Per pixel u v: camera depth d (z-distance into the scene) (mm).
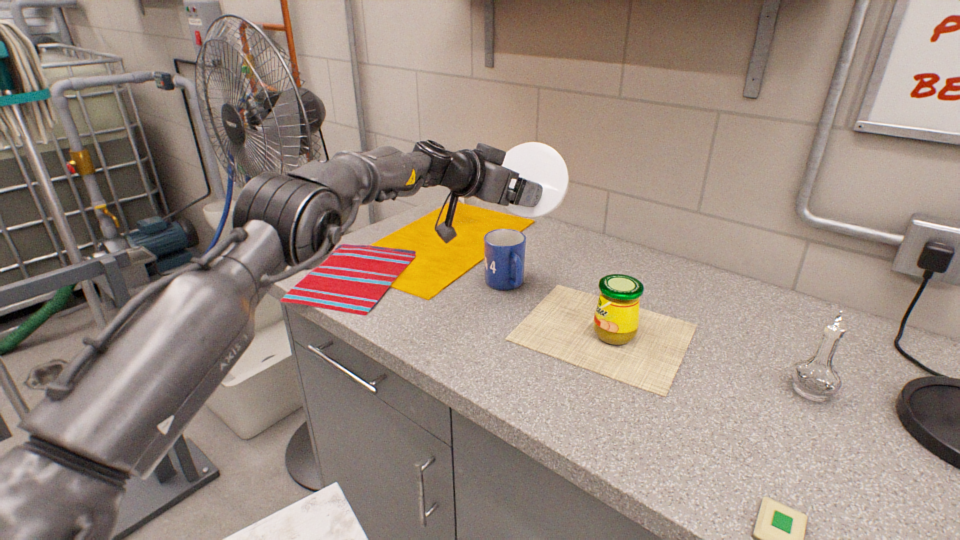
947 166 791
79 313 2551
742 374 782
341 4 1514
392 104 1532
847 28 787
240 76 1107
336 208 435
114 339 312
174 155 2763
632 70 1044
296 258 411
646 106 1052
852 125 848
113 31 2674
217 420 1928
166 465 1644
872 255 897
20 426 277
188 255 2632
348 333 894
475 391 747
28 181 2277
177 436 331
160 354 311
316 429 1274
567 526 763
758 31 878
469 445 853
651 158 1086
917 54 757
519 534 856
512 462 793
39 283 1213
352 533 641
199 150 2496
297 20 1673
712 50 938
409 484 1053
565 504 747
